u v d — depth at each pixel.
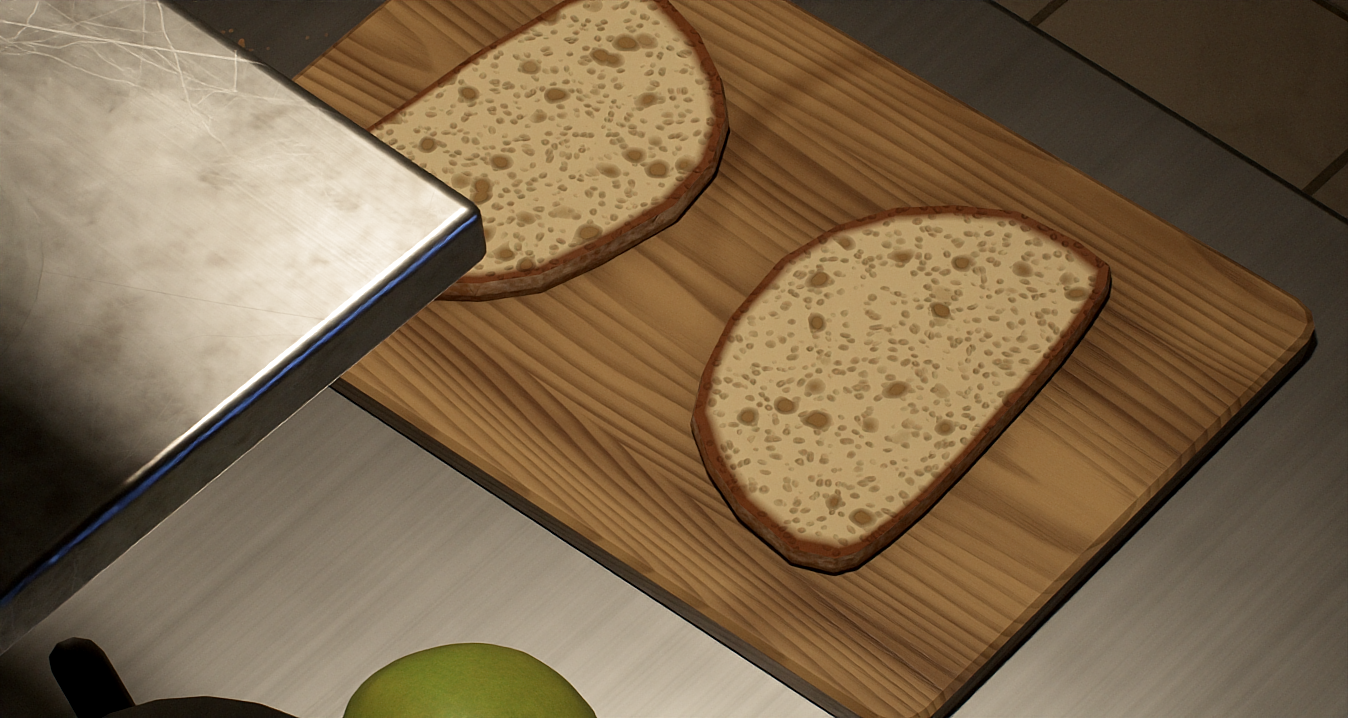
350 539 1.103
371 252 0.608
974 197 1.135
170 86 0.626
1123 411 1.096
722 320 1.115
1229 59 2.228
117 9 0.634
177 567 1.100
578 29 1.155
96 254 0.609
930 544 1.076
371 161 0.617
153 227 0.612
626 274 1.124
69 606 1.095
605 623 1.087
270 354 0.599
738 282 1.122
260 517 1.108
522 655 1.032
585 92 1.143
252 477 1.115
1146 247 1.124
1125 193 1.157
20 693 1.081
